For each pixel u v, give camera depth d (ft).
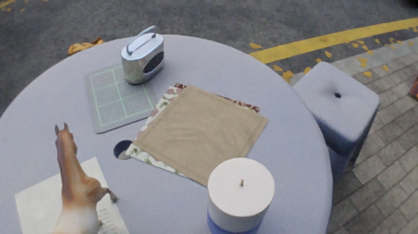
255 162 1.061
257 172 1.030
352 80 3.011
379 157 4.109
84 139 1.550
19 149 1.478
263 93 1.808
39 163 1.427
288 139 1.584
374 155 4.135
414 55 6.121
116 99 1.741
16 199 1.263
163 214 1.292
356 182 3.833
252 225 1.034
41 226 1.186
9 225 1.157
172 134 1.578
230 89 1.823
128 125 1.624
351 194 3.710
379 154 4.146
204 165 1.458
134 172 1.430
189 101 1.736
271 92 1.816
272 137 1.592
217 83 1.856
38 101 1.739
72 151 0.961
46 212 1.241
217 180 1.008
